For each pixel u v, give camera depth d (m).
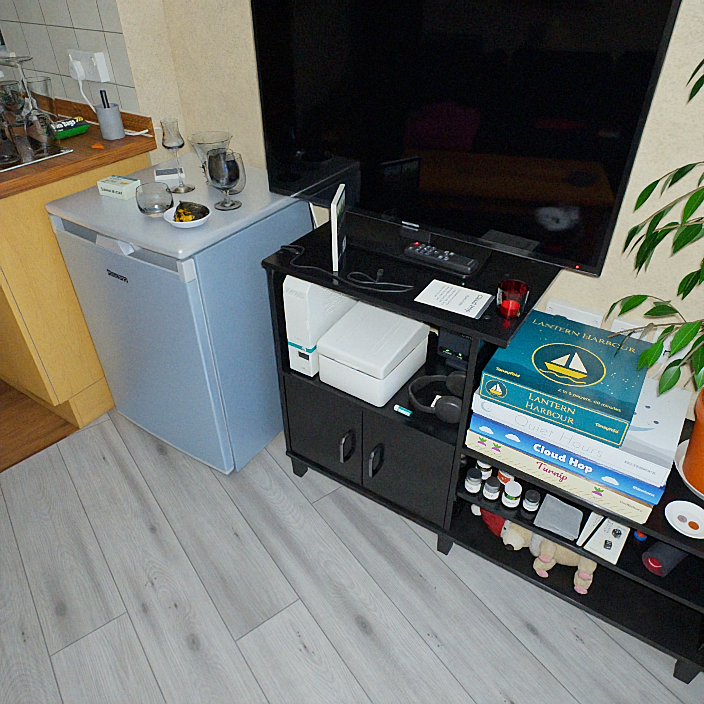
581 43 0.988
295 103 1.386
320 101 1.343
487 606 1.473
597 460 1.132
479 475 1.405
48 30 1.838
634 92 0.981
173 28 1.763
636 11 0.922
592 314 1.437
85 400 1.982
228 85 1.757
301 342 1.481
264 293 1.626
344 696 1.299
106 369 1.869
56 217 1.564
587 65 1.000
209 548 1.616
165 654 1.376
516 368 1.170
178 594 1.503
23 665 1.357
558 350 1.221
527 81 1.068
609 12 0.943
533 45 1.031
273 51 1.345
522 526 1.366
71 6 1.722
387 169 1.336
